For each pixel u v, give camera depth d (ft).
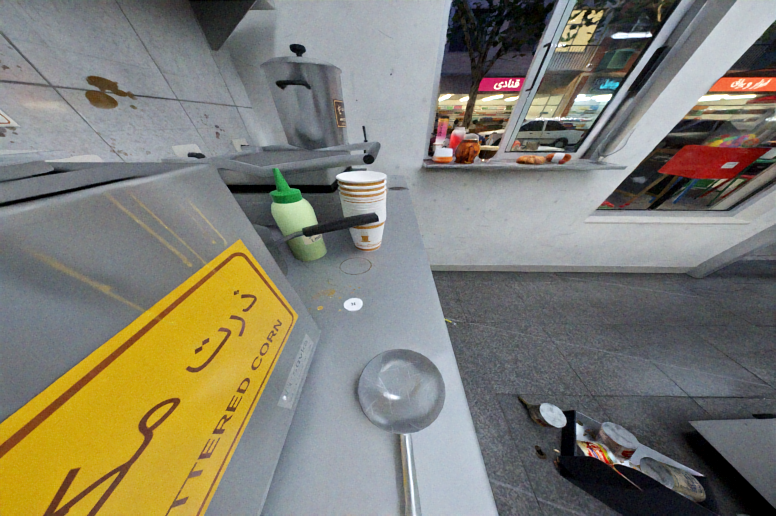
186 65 1.756
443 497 0.442
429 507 0.430
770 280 4.827
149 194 0.198
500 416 2.583
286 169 1.197
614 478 1.645
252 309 0.350
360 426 0.545
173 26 1.647
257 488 0.373
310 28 2.086
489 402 2.712
